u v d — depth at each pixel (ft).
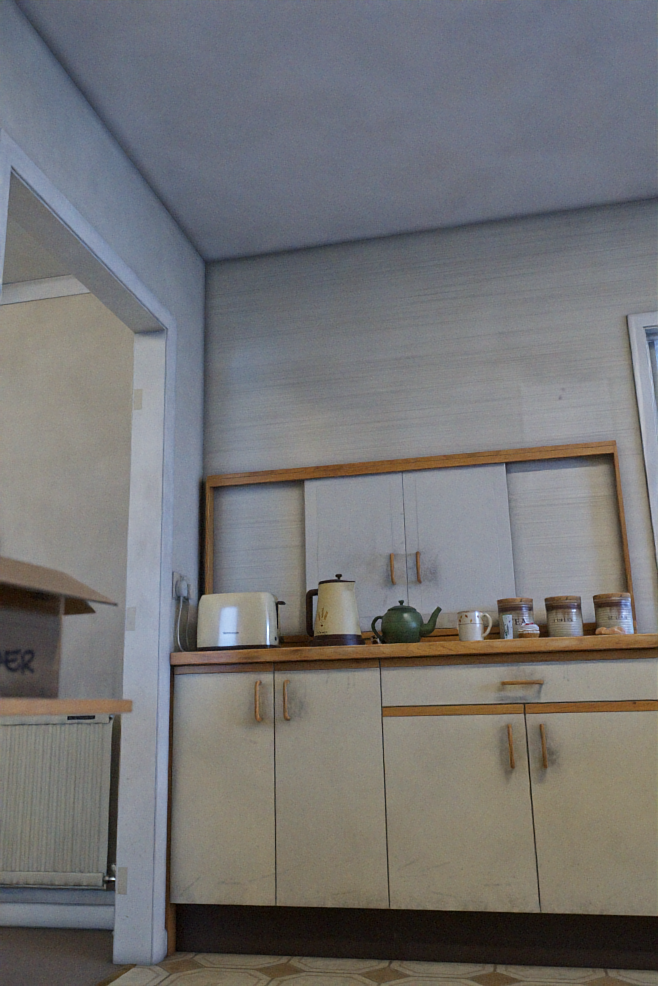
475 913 8.070
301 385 10.609
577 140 9.060
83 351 11.457
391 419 10.234
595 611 8.766
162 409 9.557
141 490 9.377
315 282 10.905
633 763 7.888
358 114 8.578
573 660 8.216
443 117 8.653
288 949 8.372
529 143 9.089
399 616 8.781
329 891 8.227
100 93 8.199
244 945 8.474
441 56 7.837
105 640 10.398
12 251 10.957
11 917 9.800
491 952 7.962
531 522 9.568
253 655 8.832
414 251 10.691
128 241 8.986
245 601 9.119
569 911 7.721
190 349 10.545
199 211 10.179
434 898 8.001
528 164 9.444
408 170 9.497
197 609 10.094
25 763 10.050
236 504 10.429
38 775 9.973
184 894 8.531
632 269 9.995
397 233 10.760
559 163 9.439
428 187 9.818
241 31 7.491
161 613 9.010
